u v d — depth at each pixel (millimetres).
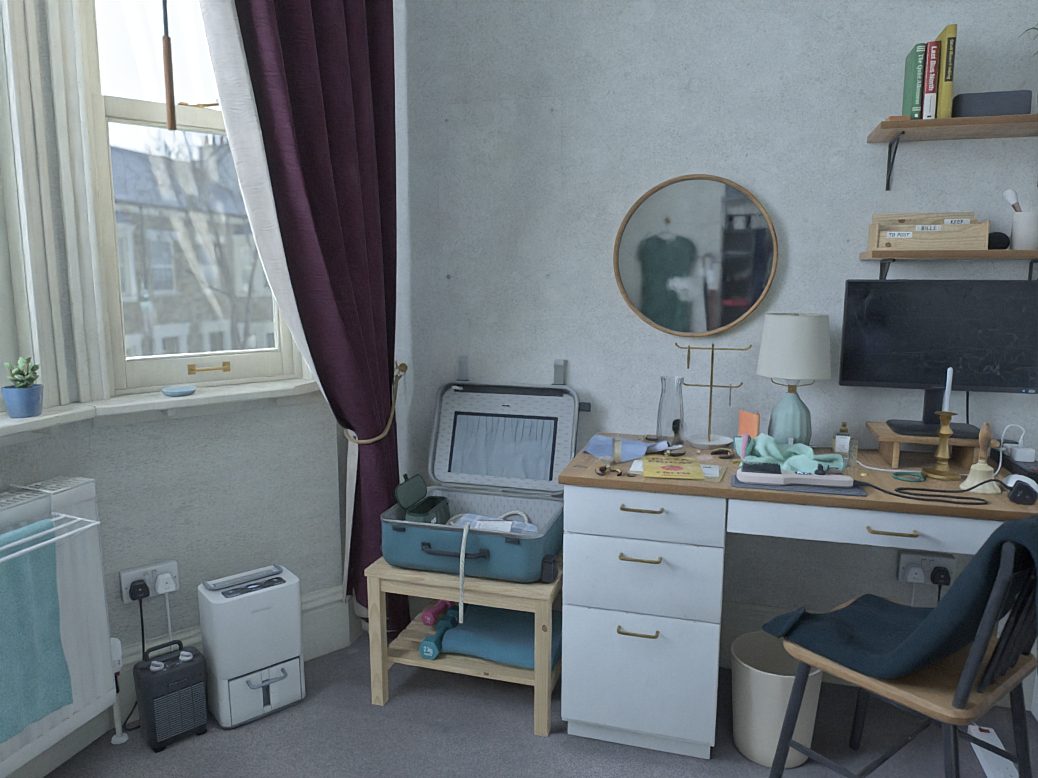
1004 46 1868
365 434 2199
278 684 2058
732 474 1799
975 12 1876
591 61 2180
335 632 2416
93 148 1857
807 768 1831
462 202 2364
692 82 2106
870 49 1960
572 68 2199
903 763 1846
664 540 1767
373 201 2122
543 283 2326
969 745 1914
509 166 2301
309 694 2165
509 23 2234
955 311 1859
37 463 1768
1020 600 1295
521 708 2097
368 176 2097
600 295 2278
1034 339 1813
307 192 1884
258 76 1664
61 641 1696
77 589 1736
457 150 2343
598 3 2149
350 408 2126
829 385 2119
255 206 1771
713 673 1781
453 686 2211
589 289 2285
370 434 2206
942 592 2111
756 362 2170
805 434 1976
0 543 1475
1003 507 1545
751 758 1857
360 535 2315
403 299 2477
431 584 1992
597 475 1806
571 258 2287
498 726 2012
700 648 1781
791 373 1914
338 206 1999
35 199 1715
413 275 2453
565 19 2183
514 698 2148
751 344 2066
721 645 2308
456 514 2330
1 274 1703
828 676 2223
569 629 1877
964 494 1640
